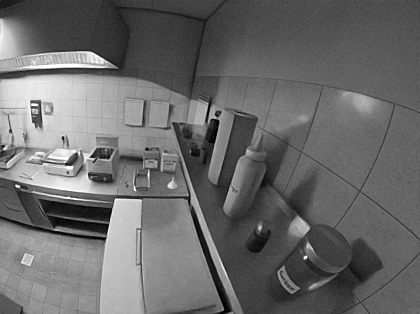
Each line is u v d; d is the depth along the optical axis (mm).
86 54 1108
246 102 704
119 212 1070
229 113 426
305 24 361
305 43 376
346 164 275
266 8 533
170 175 1760
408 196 127
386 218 161
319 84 348
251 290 197
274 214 405
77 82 1324
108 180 1352
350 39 236
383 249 144
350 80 260
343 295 153
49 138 1407
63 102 1339
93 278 1009
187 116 1904
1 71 706
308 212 358
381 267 131
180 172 1864
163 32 1421
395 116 166
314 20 325
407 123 141
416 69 104
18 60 779
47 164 1114
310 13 331
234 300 185
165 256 803
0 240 610
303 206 378
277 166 499
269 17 522
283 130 483
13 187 836
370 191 210
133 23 1277
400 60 133
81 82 1342
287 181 450
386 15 125
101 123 1603
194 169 566
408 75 125
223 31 999
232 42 857
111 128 1667
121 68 1401
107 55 913
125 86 1540
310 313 138
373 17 158
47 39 491
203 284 673
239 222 361
